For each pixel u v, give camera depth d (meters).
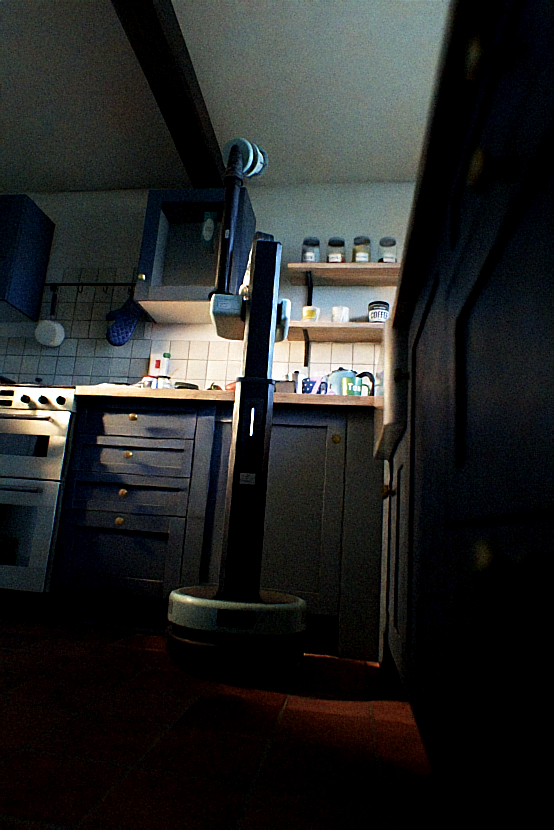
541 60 0.358
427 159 0.678
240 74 2.259
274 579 1.935
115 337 2.805
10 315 2.924
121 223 3.064
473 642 0.514
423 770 0.981
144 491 2.082
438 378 0.751
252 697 1.332
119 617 2.041
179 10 1.995
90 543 2.066
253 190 2.985
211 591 1.703
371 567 1.888
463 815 0.490
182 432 2.107
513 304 0.427
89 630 1.959
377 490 1.946
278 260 1.806
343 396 2.006
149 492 2.078
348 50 2.107
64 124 2.628
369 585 1.875
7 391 2.224
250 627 1.465
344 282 2.722
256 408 1.670
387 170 2.785
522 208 0.412
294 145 2.656
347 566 1.900
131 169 2.933
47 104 2.506
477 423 0.537
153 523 2.040
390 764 0.996
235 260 2.561
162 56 2.034
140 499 2.077
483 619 0.480
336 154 2.696
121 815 0.754
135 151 2.786
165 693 1.312
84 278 3.006
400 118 2.431
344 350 2.685
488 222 0.488
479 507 0.481
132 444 2.126
